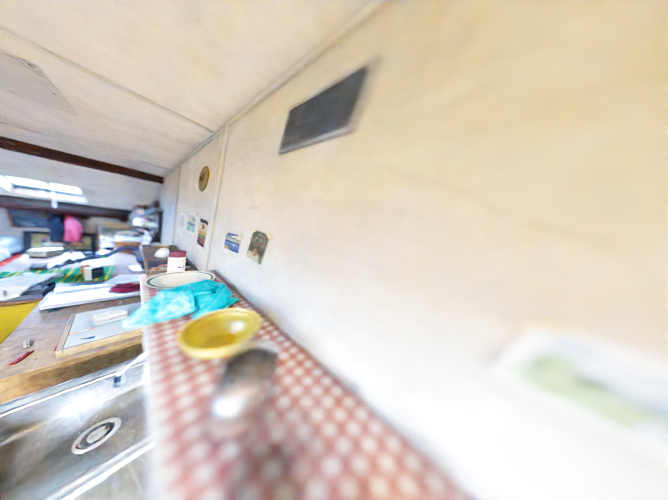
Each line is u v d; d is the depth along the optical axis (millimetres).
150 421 194
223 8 287
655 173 116
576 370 133
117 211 3079
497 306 165
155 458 165
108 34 364
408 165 221
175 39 353
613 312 125
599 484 128
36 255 1721
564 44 141
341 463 182
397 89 231
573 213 137
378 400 243
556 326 140
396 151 231
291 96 390
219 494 150
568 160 139
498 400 163
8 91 653
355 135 275
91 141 1126
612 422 123
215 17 302
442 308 194
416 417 210
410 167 219
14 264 1490
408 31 223
